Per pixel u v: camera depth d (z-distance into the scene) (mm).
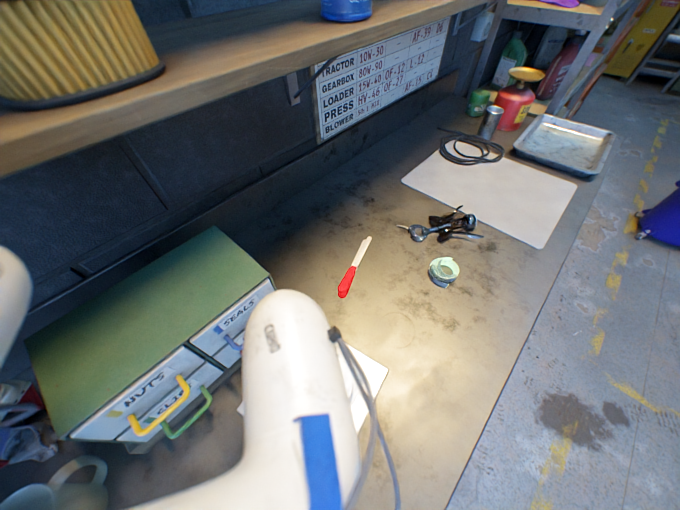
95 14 194
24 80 188
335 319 519
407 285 566
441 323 512
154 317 336
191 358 338
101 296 356
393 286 565
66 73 198
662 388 1228
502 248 627
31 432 392
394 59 775
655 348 1341
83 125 199
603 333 1392
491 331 501
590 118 2876
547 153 871
